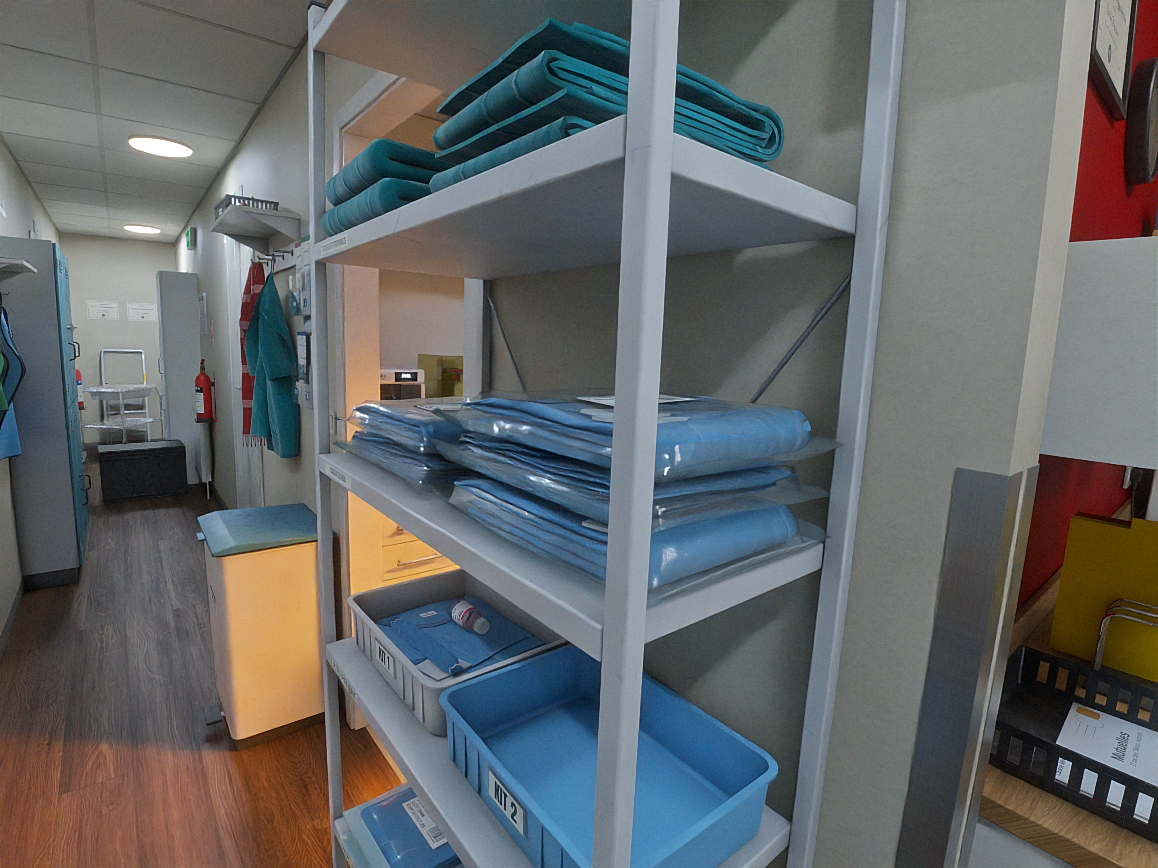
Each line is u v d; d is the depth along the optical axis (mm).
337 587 2087
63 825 1544
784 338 638
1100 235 1061
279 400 2302
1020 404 474
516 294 1051
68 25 1902
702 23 695
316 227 900
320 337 926
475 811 649
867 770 590
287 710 1957
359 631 966
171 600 2938
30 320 2815
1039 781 648
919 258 525
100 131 2953
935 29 499
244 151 3021
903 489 549
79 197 4469
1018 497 506
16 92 2454
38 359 2855
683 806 663
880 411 562
